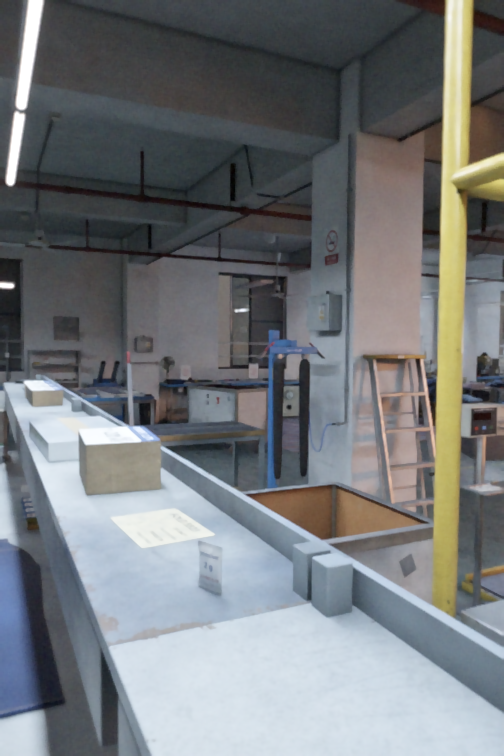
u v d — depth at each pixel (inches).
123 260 425.18
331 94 162.75
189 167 254.39
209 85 147.30
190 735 15.11
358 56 155.58
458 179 25.22
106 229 393.96
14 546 78.63
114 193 215.27
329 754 14.45
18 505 99.04
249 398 312.06
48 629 56.22
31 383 107.16
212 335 462.01
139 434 42.80
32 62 80.76
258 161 216.11
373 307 162.15
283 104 156.51
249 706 16.34
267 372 484.85
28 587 65.39
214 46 147.33
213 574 23.78
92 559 27.38
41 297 405.62
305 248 464.40
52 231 402.51
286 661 18.68
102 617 21.59
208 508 36.05
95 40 134.88
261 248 466.55
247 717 15.86
